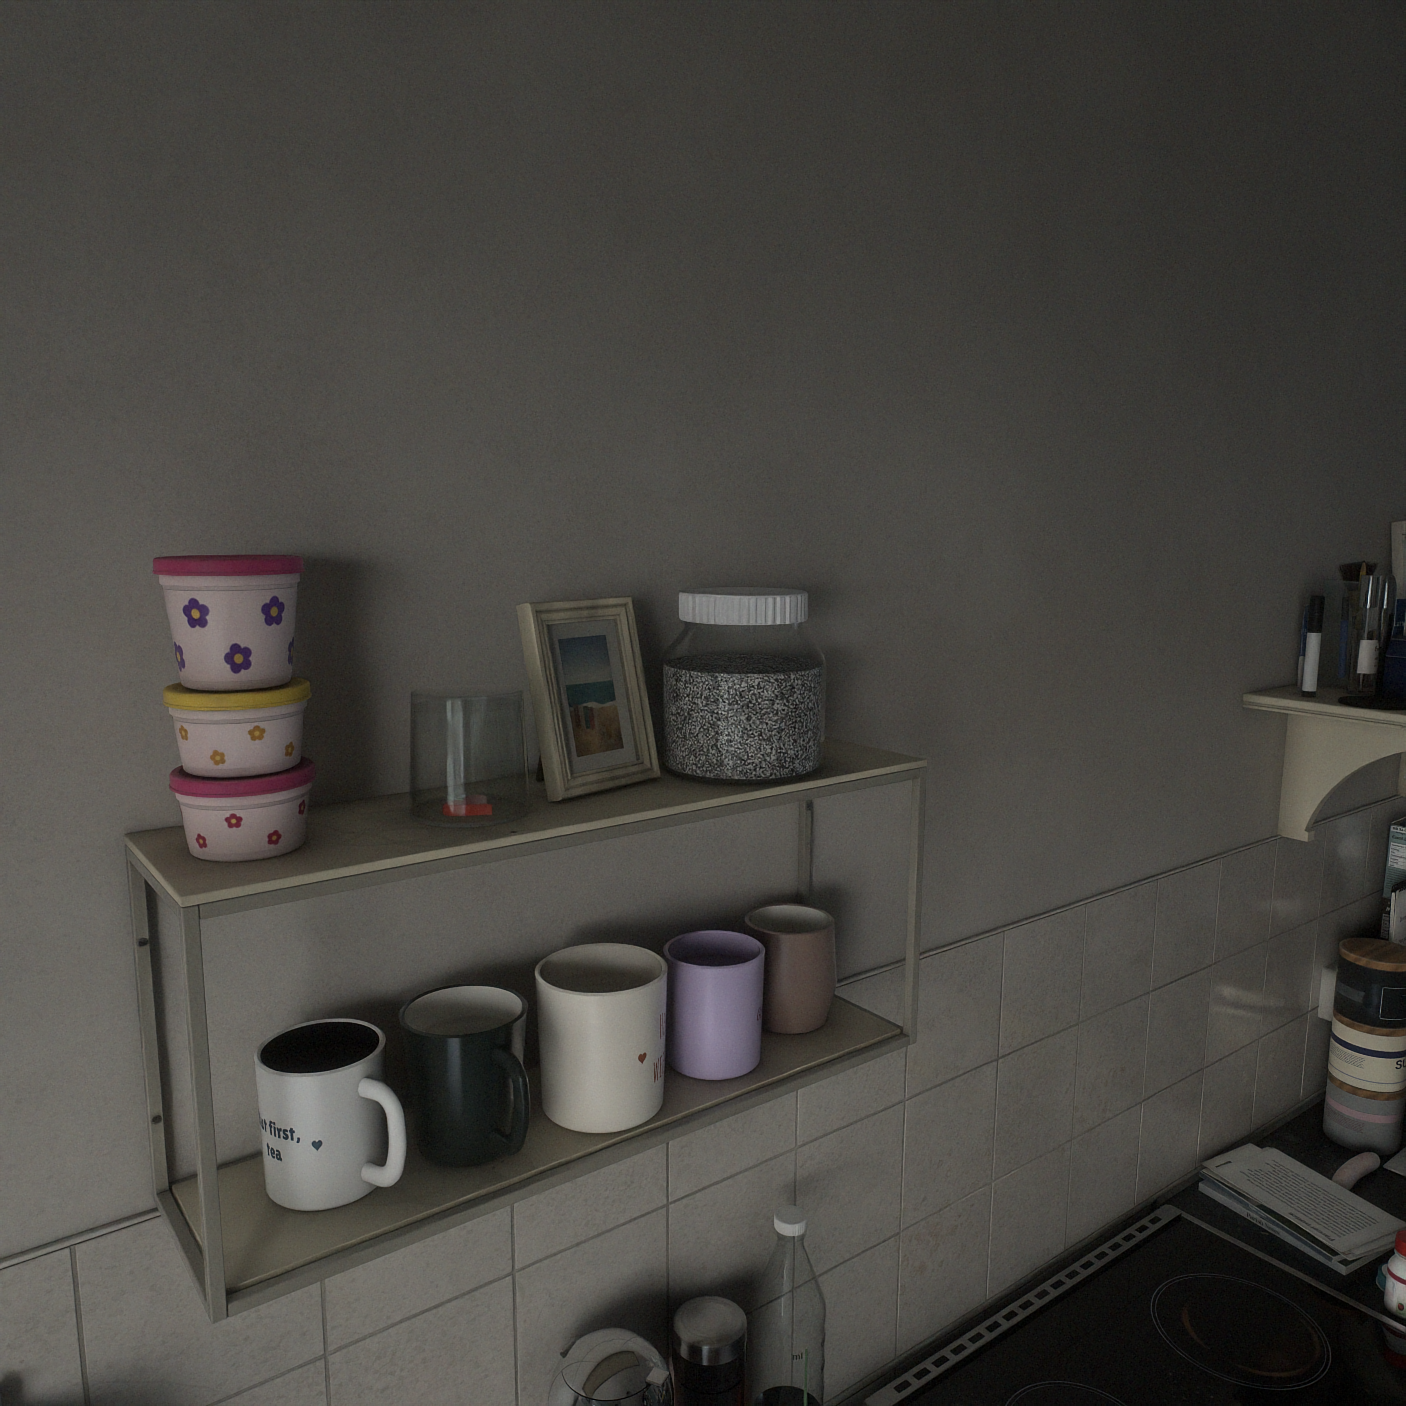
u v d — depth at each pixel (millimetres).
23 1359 715
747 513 986
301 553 761
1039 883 1321
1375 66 1542
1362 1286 1402
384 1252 700
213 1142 627
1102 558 1312
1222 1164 1616
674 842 986
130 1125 743
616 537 909
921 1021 1211
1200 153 1323
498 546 847
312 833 719
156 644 714
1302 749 1624
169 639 718
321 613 774
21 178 639
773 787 846
